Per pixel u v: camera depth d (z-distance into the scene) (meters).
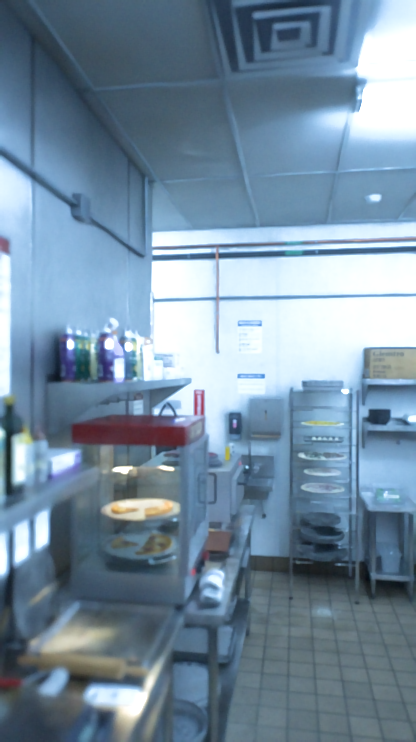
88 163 2.648
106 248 2.903
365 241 4.668
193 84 2.441
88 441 2.169
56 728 1.310
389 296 4.678
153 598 2.125
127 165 3.265
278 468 4.830
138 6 1.918
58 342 2.315
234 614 3.443
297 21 1.994
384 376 4.371
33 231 2.086
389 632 3.717
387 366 4.368
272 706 2.897
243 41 2.116
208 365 4.936
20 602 1.834
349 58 2.230
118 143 3.081
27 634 1.751
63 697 1.433
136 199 3.452
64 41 2.123
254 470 4.764
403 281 4.659
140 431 2.134
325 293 4.766
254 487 4.478
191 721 2.351
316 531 4.458
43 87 2.172
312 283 4.785
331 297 4.758
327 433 4.763
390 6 1.915
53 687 1.513
